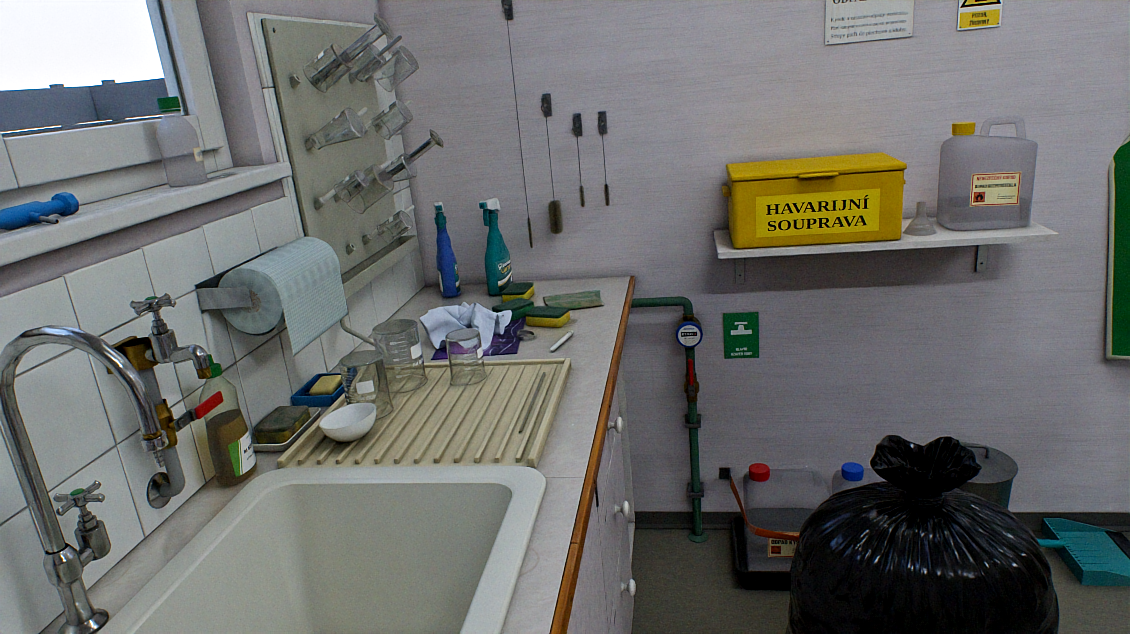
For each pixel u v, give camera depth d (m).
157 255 1.159
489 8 2.036
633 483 2.441
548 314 1.832
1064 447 2.192
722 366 2.267
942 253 2.067
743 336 2.223
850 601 1.483
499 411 1.371
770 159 2.055
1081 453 2.190
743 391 2.283
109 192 1.166
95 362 1.030
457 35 2.071
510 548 0.982
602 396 1.431
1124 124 1.901
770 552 2.140
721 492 2.404
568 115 2.096
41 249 0.920
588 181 2.147
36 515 0.874
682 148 2.080
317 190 1.642
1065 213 1.988
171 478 1.118
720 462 2.371
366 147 1.904
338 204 1.738
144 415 0.807
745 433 2.326
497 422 1.336
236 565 1.105
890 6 1.890
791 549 2.127
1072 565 2.090
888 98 1.962
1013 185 1.810
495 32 2.054
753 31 1.958
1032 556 1.451
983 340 2.127
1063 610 1.964
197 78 1.358
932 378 2.184
